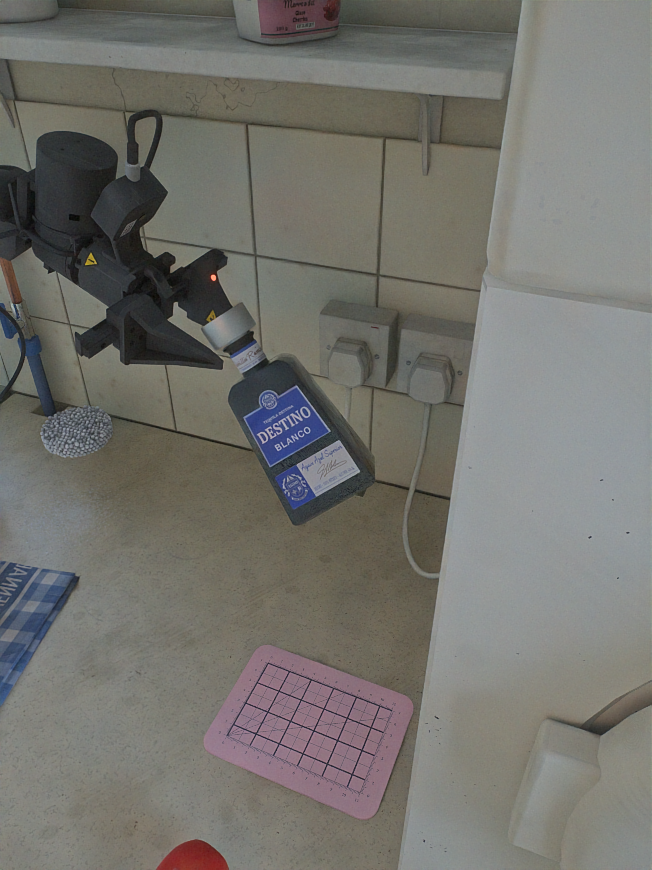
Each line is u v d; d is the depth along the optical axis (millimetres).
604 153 178
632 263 191
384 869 606
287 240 830
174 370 1017
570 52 168
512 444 245
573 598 277
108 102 818
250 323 564
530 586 281
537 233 195
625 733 293
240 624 807
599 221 187
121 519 940
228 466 1025
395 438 943
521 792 338
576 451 238
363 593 842
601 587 268
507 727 340
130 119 500
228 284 896
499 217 198
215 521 937
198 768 676
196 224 862
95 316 1011
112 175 577
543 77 173
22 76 839
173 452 1051
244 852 617
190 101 782
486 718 342
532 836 347
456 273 778
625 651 283
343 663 766
